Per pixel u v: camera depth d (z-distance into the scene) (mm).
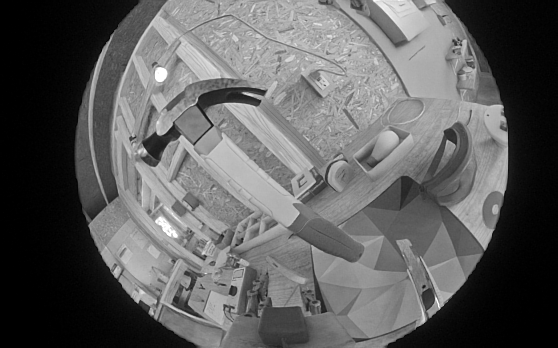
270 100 433
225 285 265
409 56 322
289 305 138
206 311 148
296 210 120
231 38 340
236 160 103
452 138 120
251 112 457
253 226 453
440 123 178
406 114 315
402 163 232
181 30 339
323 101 435
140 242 715
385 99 422
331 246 129
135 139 451
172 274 627
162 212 3051
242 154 106
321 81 363
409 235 121
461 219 55
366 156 344
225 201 692
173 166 542
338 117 453
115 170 578
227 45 350
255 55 374
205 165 513
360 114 447
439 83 340
